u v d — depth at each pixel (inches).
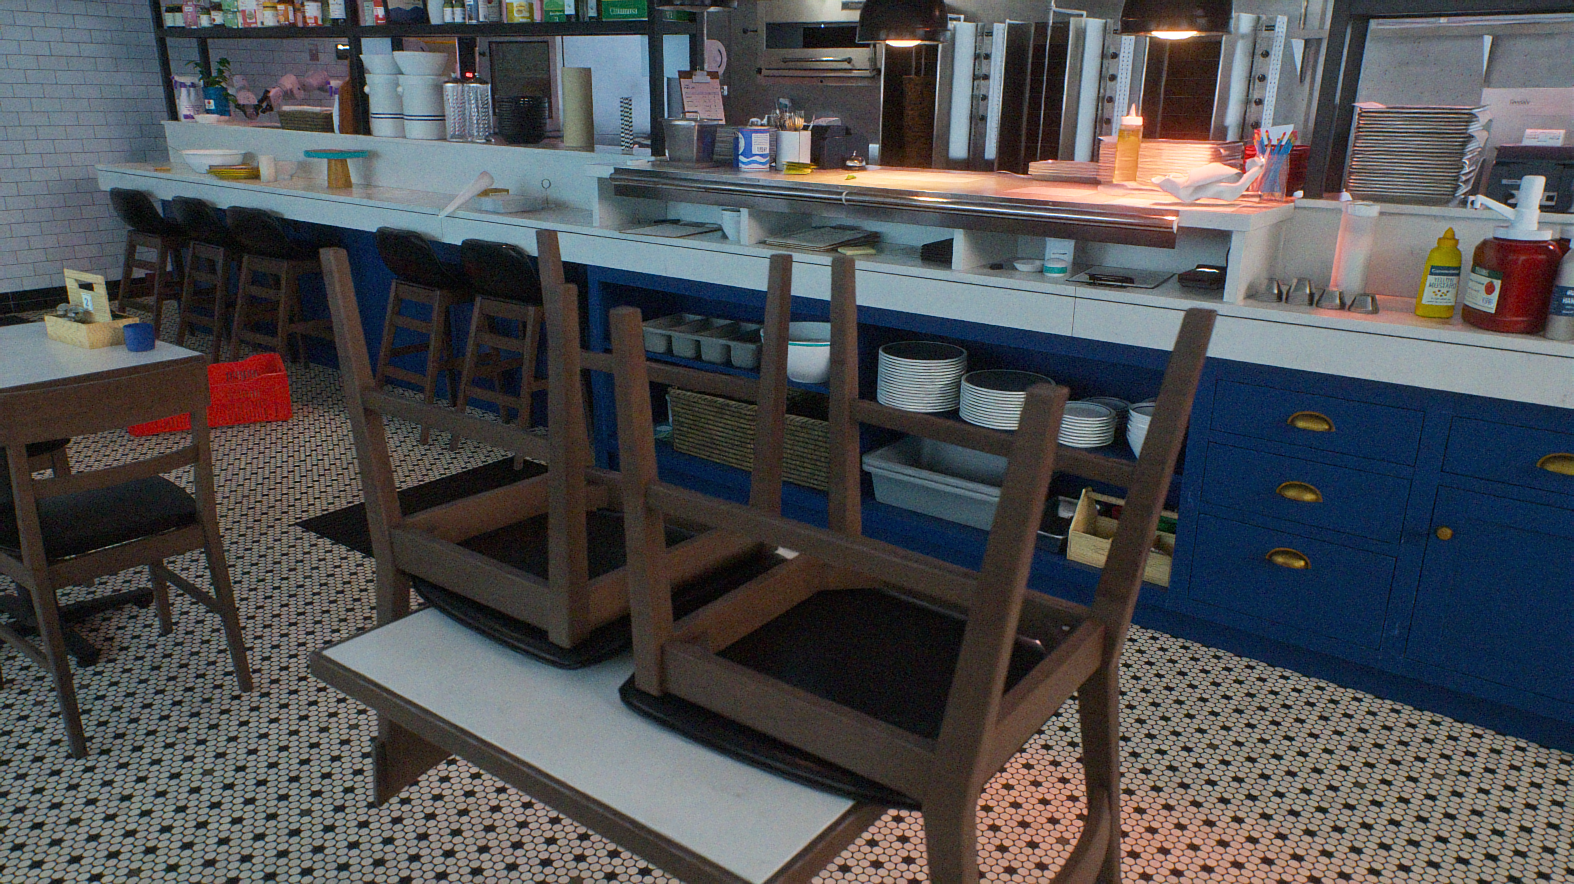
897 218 125.21
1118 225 109.71
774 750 45.10
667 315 172.69
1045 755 98.50
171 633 118.06
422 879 82.45
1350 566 105.85
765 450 60.89
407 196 189.36
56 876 82.71
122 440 179.16
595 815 42.91
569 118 184.09
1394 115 107.96
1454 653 102.31
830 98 281.55
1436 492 100.06
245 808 90.24
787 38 274.69
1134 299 110.55
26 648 98.48
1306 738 101.85
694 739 46.60
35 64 263.58
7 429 88.06
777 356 59.32
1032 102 240.05
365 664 52.95
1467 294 97.93
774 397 59.93
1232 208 107.44
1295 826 89.79
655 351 155.42
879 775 42.42
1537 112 176.70
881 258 130.70
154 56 282.92
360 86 204.26
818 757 44.49
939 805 40.80
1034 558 126.03
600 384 162.73
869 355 139.59
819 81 261.50
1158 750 99.56
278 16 218.43
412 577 60.65
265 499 155.24
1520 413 94.86
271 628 119.29
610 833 42.60
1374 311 101.42
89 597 125.94
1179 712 105.63
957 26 233.83
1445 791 94.70
